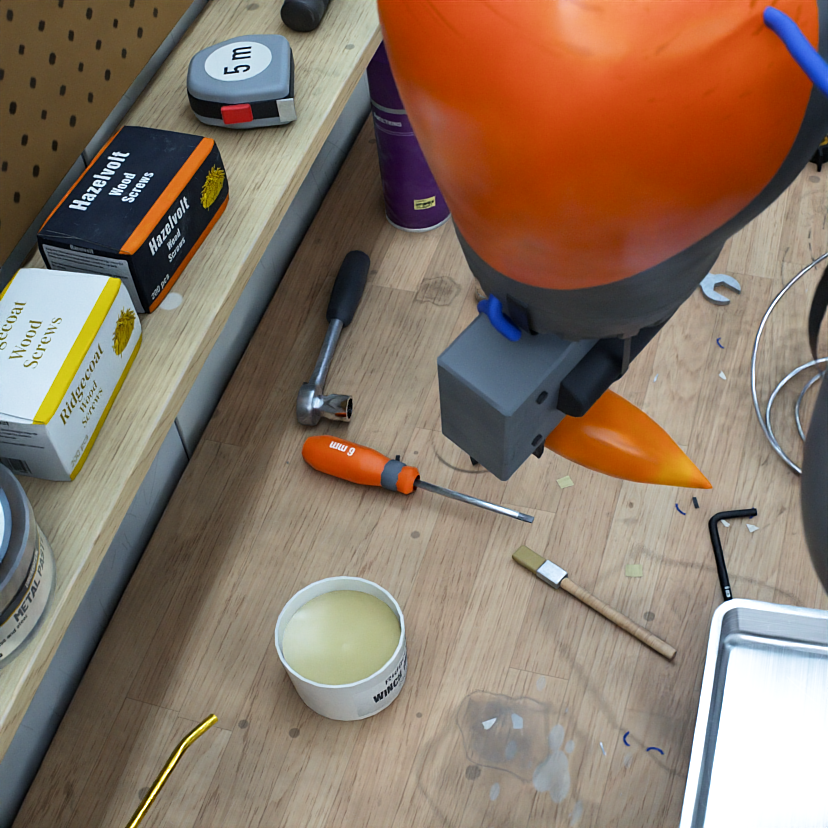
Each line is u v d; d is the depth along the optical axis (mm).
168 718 961
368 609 954
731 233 410
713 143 346
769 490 1042
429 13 342
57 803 922
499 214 387
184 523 1073
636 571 1006
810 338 352
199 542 1060
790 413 1089
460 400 543
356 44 935
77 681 1008
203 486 1095
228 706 963
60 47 779
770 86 346
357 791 912
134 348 751
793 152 373
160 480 1095
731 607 939
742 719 918
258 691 969
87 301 715
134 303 770
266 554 1047
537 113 332
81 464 705
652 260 404
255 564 1042
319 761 929
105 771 936
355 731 942
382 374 1156
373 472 1060
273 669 980
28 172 775
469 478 1077
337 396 1107
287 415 1136
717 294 1175
